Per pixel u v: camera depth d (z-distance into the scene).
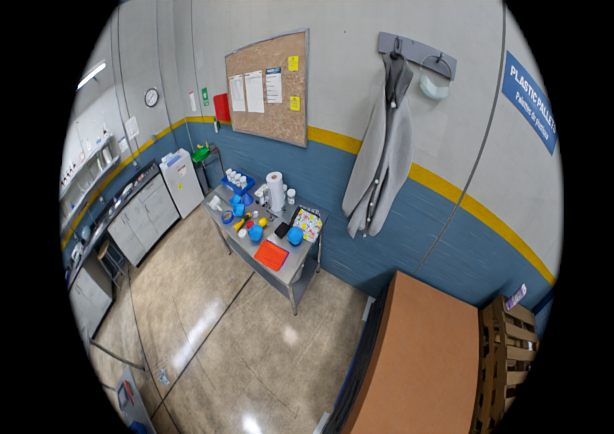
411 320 0.761
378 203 0.769
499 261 0.468
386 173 0.696
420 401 0.404
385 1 0.349
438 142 0.554
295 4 0.530
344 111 0.772
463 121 0.420
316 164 1.061
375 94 0.635
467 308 0.692
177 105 1.774
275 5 0.566
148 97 1.171
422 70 0.443
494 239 0.475
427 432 0.245
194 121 1.838
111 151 0.778
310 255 1.703
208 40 0.909
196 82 1.338
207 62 1.073
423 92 0.493
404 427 0.328
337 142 0.893
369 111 0.698
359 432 0.374
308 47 0.656
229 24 0.743
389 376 0.561
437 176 0.631
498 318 0.385
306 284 1.382
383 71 0.553
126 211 1.015
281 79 0.835
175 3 0.679
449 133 0.496
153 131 1.493
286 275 0.857
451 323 0.665
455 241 0.693
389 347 0.677
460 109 0.406
